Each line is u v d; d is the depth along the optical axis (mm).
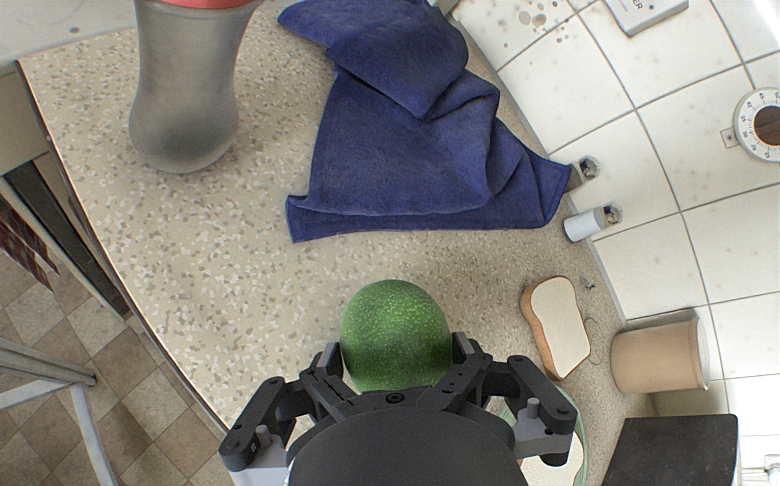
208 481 759
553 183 386
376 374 175
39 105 62
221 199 158
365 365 175
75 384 447
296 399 144
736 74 224
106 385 577
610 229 460
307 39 191
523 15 296
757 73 209
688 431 417
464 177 281
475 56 357
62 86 69
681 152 329
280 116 183
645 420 485
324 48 204
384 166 232
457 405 123
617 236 461
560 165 373
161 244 134
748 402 491
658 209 398
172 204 137
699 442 391
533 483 295
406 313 175
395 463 62
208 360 154
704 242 388
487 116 298
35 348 422
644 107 316
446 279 283
